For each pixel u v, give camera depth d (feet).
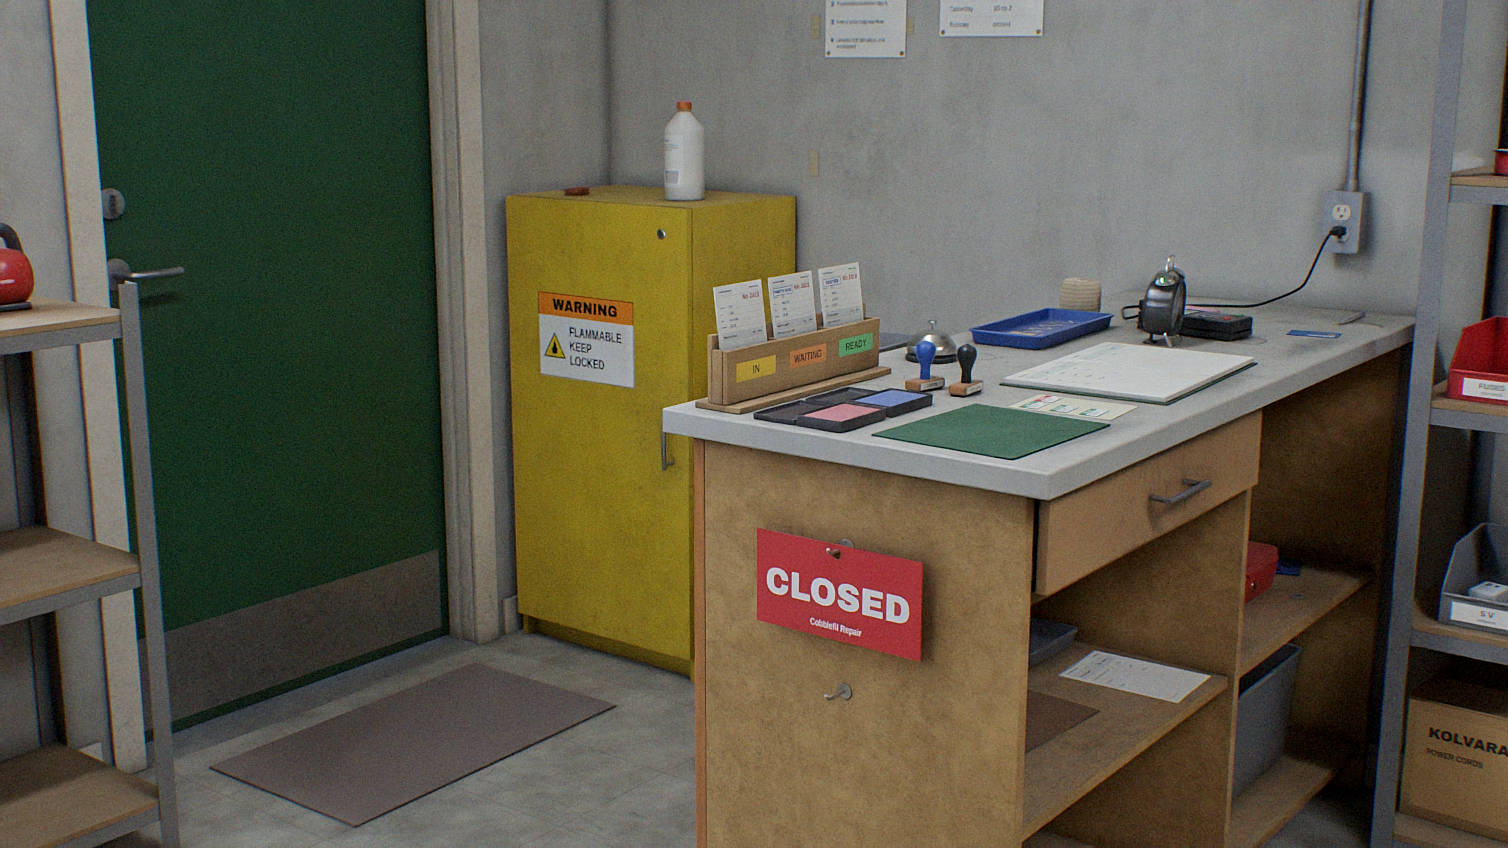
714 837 7.987
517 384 13.329
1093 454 6.778
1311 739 10.931
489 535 13.530
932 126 12.190
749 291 7.721
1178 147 11.078
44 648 10.568
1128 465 7.047
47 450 10.426
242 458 11.896
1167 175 11.157
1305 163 10.586
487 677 12.850
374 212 12.549
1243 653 9.122
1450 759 9.486
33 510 10.387
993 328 9.527
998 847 6.994
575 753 11.507
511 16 13.042
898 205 12.480
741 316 7.675
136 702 11.120
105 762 11.042
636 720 12.074
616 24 13.856
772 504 7.427
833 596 7.203
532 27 13.235
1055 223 11.718
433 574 13.501
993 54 11.792
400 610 13.269
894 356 8.939
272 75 11.679
